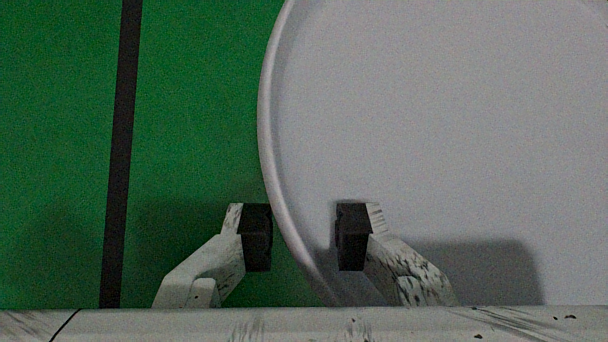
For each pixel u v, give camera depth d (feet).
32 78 0.953
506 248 0.436
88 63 0.925
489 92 0.472
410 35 0.465
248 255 0.344
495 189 0.448
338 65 0.438
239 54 0.852
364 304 0.389
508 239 0.438
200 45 0.871
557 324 0.217
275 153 0.347
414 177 0.430
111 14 0.918
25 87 0.956
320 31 0.442
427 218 0.424
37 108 0.947
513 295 0.426
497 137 0.462
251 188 0.835
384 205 0.417
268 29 0.842
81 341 0.204
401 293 0.265
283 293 0.814
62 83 0.936
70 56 0.935
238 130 0.846
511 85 0.481
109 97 0.910
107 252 0.895
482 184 0.445
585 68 0.510
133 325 0.215
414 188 0.427
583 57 0.513
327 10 0.449
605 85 0.511
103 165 0.907
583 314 0.225
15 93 0.961
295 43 0.426
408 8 0.472
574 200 0.466
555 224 0.454
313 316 0.222
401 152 0.433
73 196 0.919
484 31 0.489
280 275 0.816
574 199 0.466
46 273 0.925
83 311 0.226
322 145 0.416
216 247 0.309
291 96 0.420
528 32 0.502
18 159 0.952
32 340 0.205
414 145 0.438
